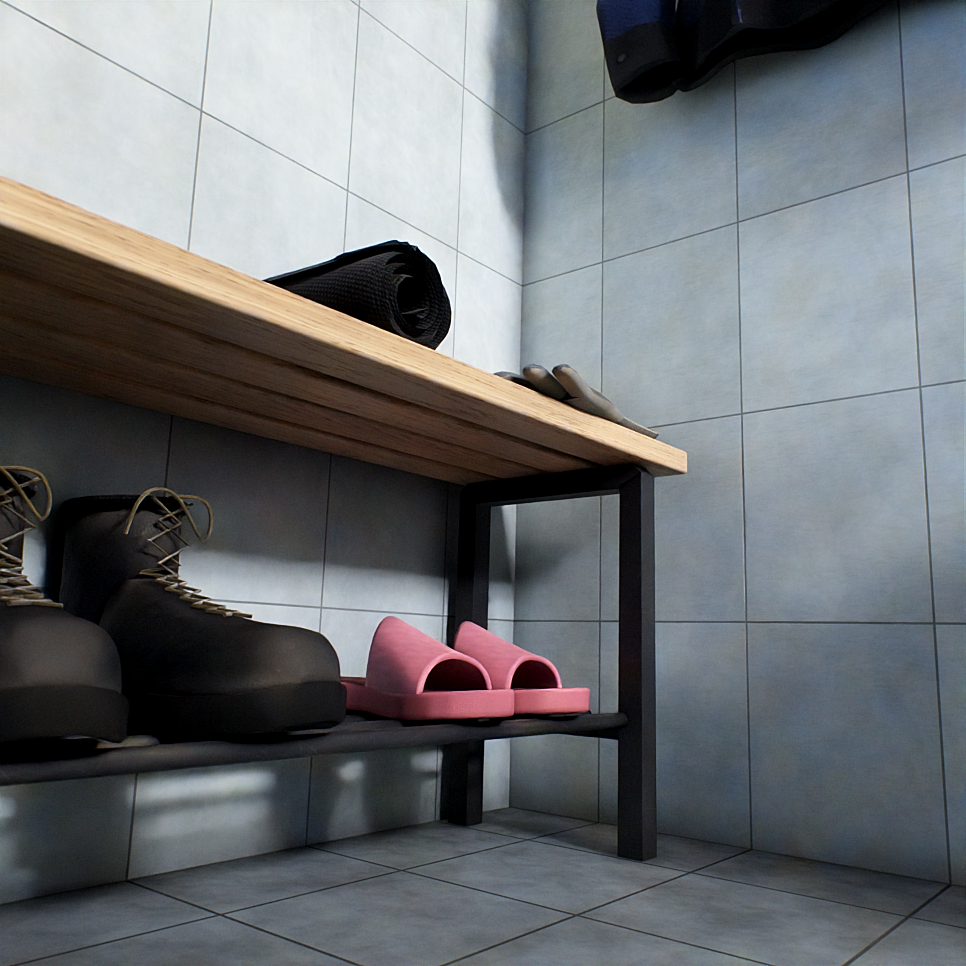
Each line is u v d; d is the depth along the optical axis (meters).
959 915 0.752
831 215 1.037
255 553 0.916
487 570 1.134
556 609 1.196
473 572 1.113
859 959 0.633
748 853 0.960
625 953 0.630
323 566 0.984
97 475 0.793
